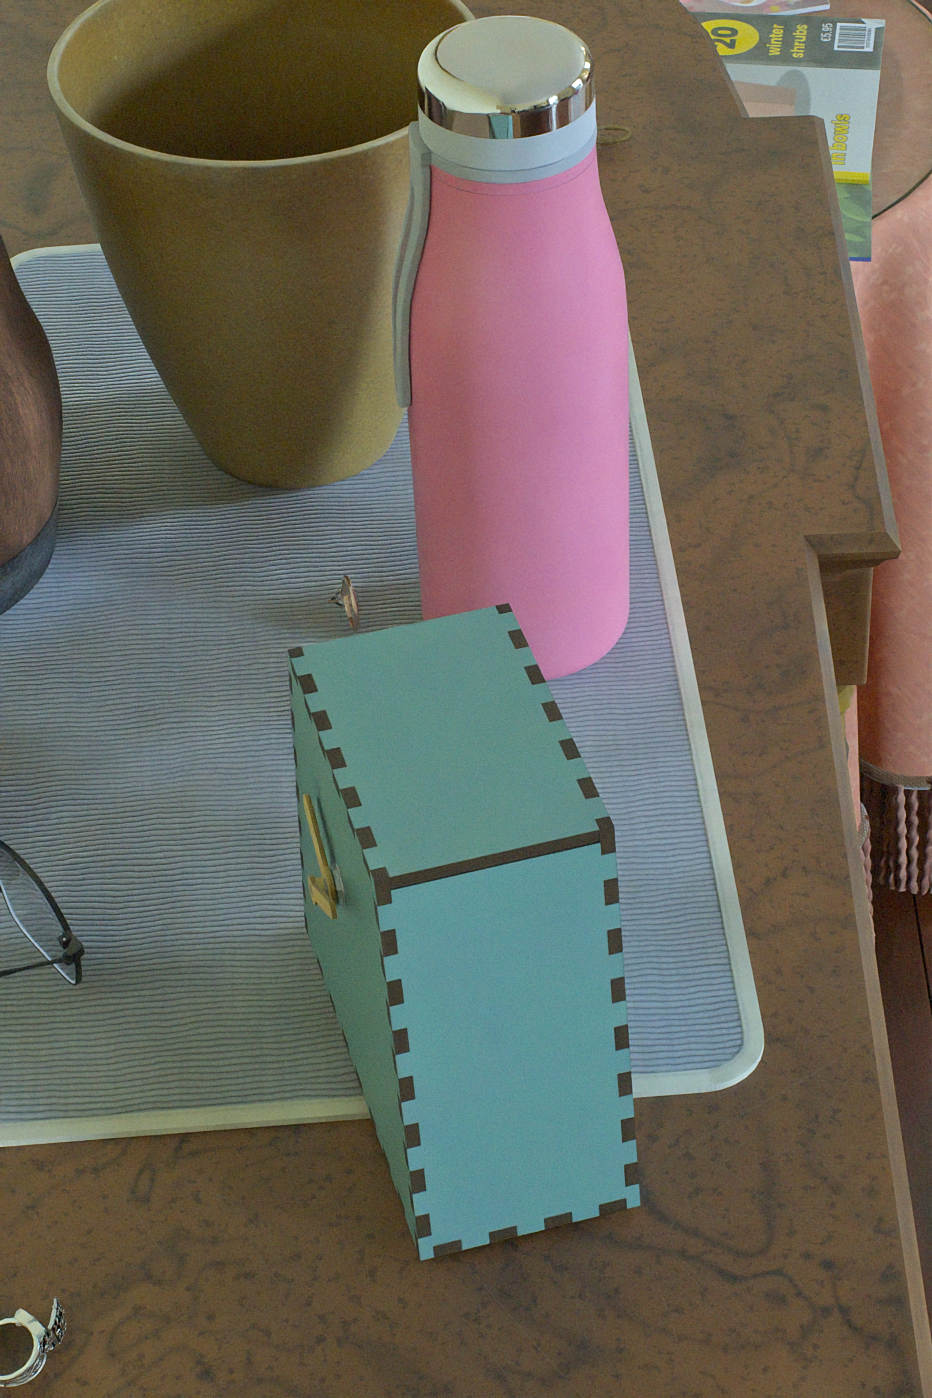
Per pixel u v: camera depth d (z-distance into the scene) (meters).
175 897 0.945
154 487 1.107
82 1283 0.835
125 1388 0.808
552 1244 0.839
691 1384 0.801
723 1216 0.844
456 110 0.881
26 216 1.258
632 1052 0.888
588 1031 0.807
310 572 1.065
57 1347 0.819
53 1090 0.886
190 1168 0.865
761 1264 0.830
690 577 1.059
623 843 0.955
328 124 1.112
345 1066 0.888
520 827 0.776
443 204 0.906
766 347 1.163
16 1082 0.889
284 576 1.064
